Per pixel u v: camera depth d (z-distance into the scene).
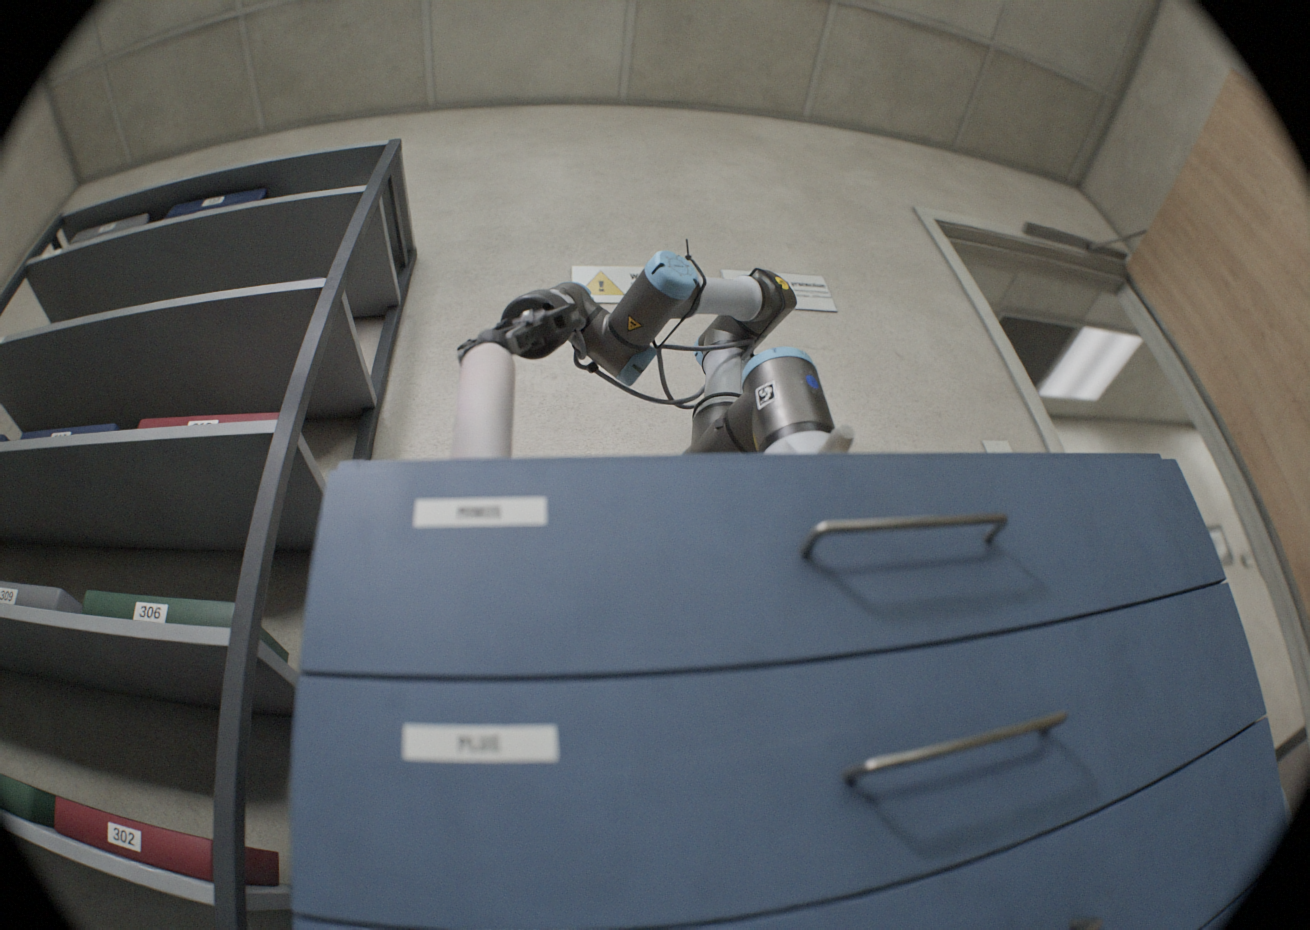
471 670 0.373
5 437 0.652
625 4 1.527
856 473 0.483
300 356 0.732
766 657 0.396
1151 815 0.334
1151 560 0.467
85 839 0.399
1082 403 3.355
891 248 1.511
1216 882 0.291
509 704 0.364
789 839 0.332
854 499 0.470
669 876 0.316
